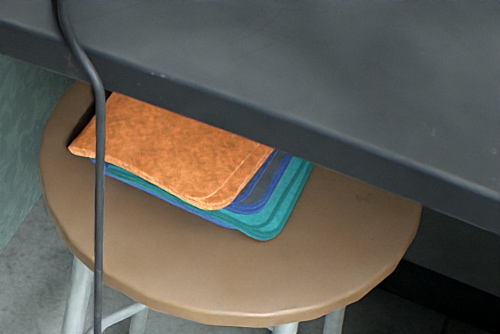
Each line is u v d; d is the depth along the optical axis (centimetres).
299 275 84.0
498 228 53.7
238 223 85.3
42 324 156.2
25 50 59.9
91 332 132.3
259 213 85.9
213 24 58.8
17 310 157.6
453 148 53.9
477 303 152.2
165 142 87.5
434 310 157.9
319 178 89.6
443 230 142.7
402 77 56.7
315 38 58.3
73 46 57.4
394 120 54.9
